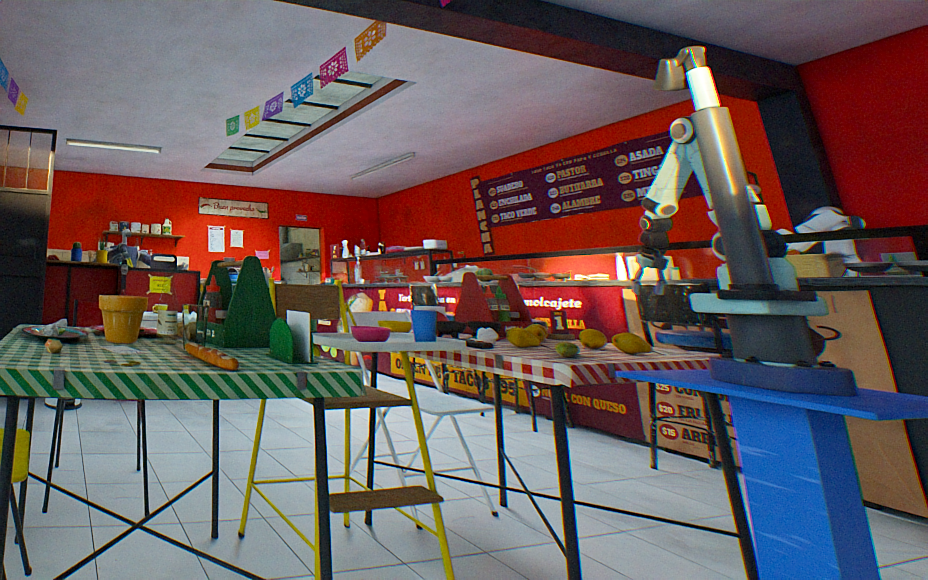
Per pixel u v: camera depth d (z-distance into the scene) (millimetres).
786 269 703
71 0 2656
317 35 2864
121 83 3778
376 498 1062
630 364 930
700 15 2271
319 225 7315
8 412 776
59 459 2017
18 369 737
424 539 1373
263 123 5116
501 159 5066
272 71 3404
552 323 1456
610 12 2333
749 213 701
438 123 4160
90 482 1788
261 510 1585
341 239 7329
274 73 3434
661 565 1186
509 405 3019
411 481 1832
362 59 3115
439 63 3070
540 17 2269
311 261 9596
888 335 1480
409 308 4107
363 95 4072
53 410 2833
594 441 2306
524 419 2760
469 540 1359
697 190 3165
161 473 1912
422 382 3859
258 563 1253
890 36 2262
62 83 3825
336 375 810
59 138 5310
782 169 2637
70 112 4481
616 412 2351
